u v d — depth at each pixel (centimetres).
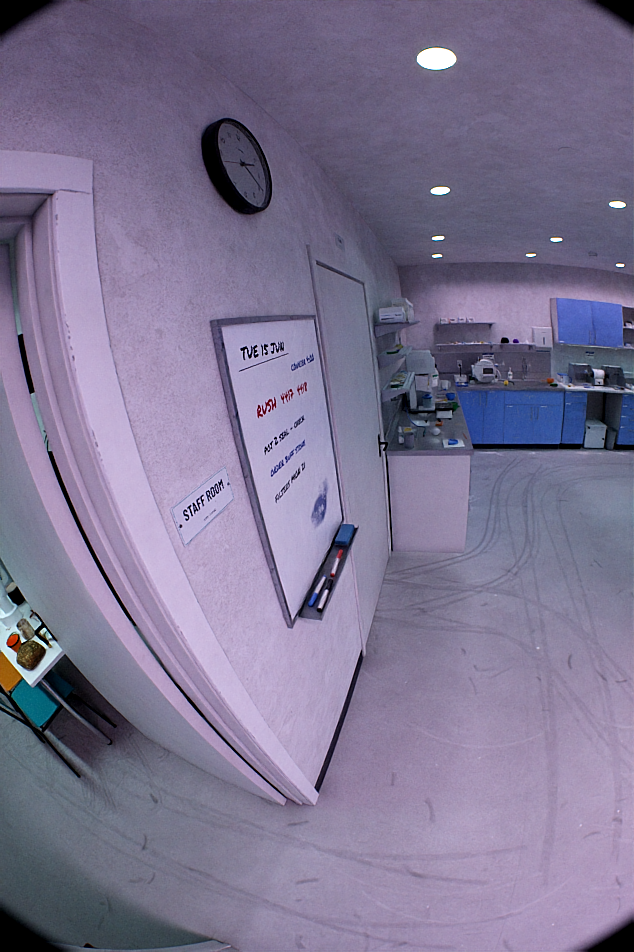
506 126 67.9
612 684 116.3
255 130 62.8
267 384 77.8
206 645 54.5
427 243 285.2
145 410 44.9
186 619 50.3
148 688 60.7
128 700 85.6
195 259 51.8
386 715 146.8
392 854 75.3
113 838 72.0
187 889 55.0
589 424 378.3
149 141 33.4
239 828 92.0
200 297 54.6
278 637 84.3
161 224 42.2
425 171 122.0
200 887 57.6
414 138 89.3
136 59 19.8
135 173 33.7
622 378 343.4
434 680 161.0
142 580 44.3
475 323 405.8
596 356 374.1
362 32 29.5
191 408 54.8
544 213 160.1
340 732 141.3
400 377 252.1
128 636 52.0
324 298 120.9
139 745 131.6
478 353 439.6
